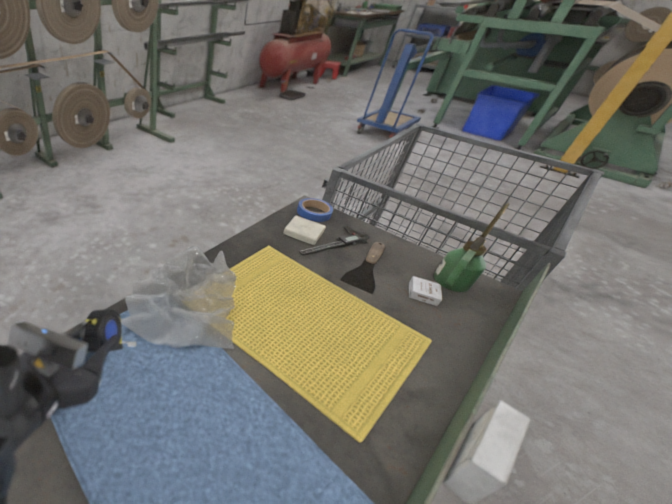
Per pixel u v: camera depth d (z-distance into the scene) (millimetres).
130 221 2603
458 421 575
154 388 657
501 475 433
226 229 2549
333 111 4598
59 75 3531
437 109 4744
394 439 599
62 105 2911
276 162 3407
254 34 4997
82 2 2629
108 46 3712
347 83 5671
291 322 784
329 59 6112
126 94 3405
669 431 1498
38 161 3329
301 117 4399
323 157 3514
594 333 1890
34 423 390
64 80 3587
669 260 2377
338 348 734
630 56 3298
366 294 859
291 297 842
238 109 4588
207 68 4701
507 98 4122
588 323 1942
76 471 549
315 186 3059
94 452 570
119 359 702
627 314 1998
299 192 2975
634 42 4896
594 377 1687
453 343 753
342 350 730
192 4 3931
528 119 4506
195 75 4665
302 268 922
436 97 5170
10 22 2397
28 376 419
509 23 3413
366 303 832
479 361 720
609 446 1446
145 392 650
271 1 4900
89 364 485
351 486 541
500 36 4265
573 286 2164
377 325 782
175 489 533
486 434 470
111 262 2251
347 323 785
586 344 1834
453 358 724
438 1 6170
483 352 737
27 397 393
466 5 3581
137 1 2846
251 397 647
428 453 583
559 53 4193
